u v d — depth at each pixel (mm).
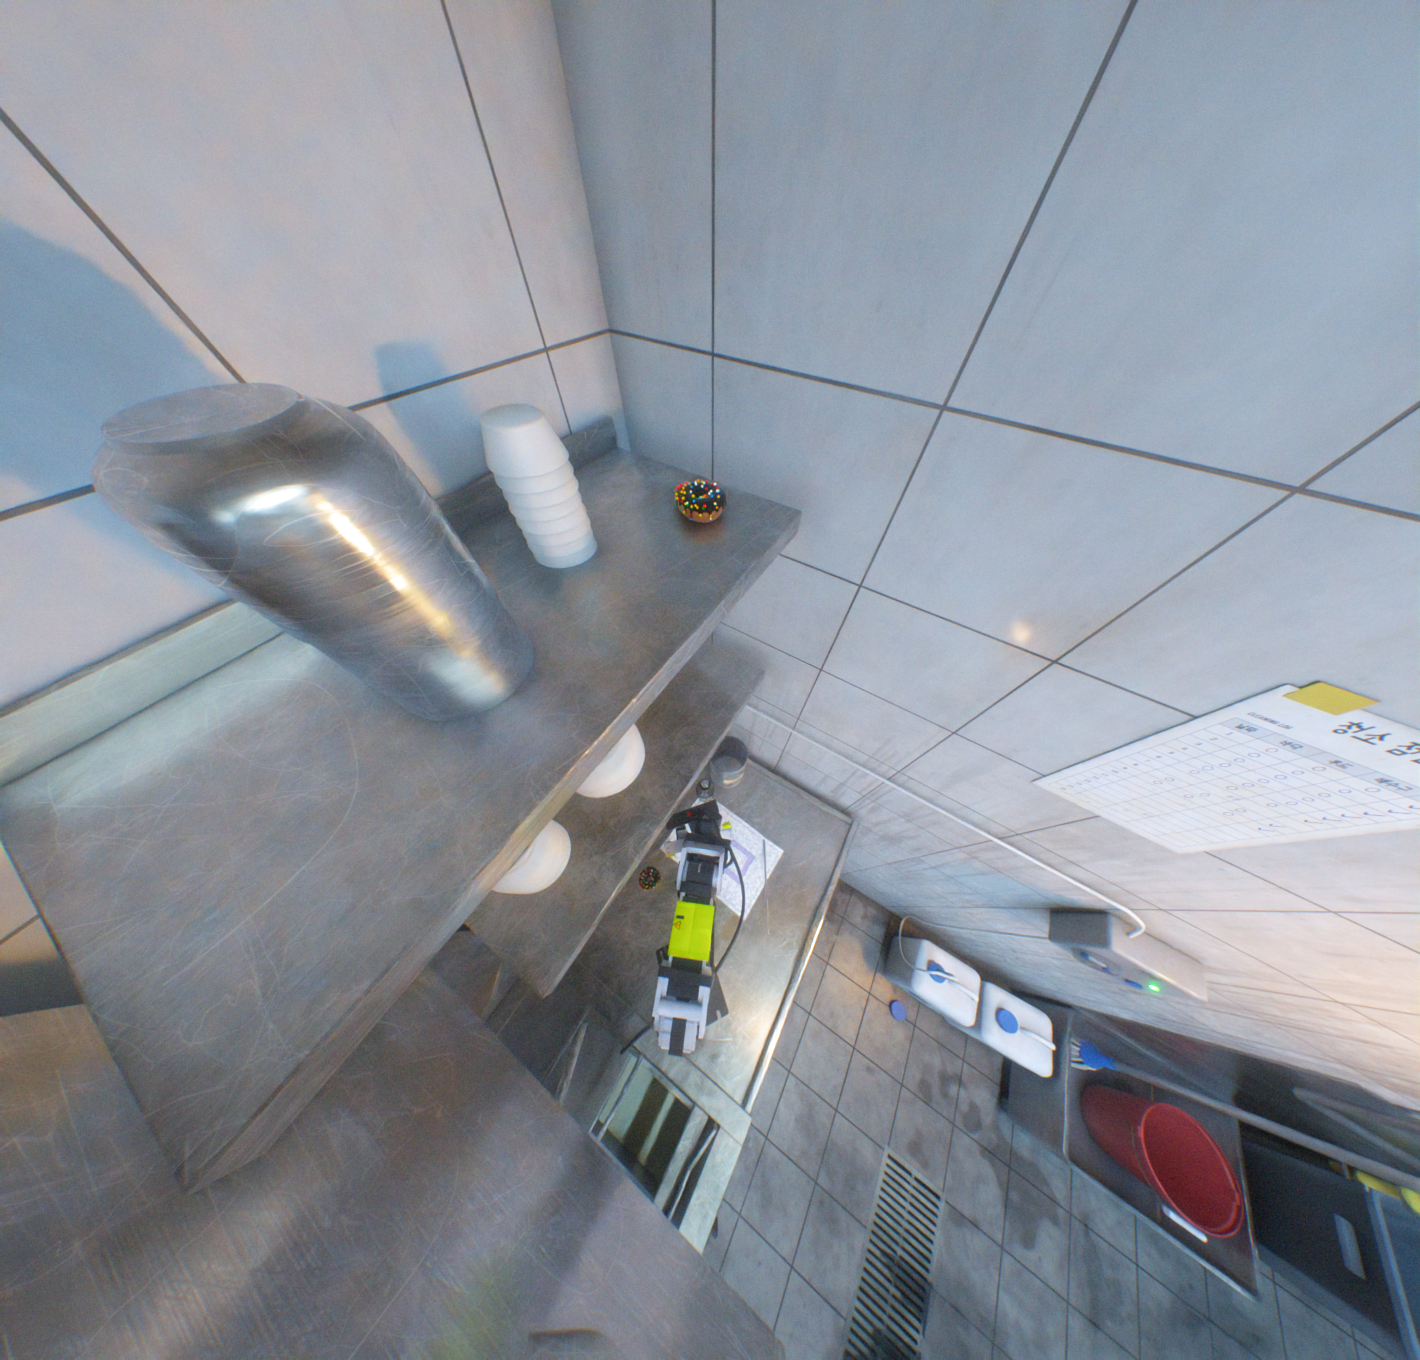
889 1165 1272
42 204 160
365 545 150
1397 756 309
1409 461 212
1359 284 185
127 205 174
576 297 362
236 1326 171
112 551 211
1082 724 448
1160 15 166
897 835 987
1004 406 284
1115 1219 1166
